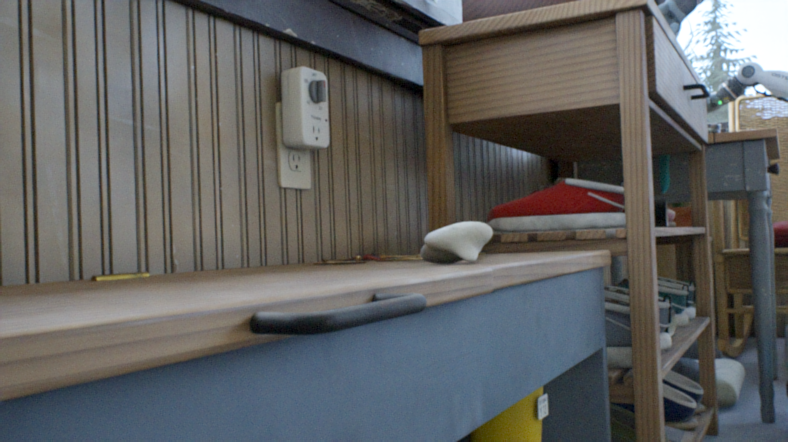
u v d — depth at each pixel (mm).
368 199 1206
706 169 1941
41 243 675
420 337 534
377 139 1241
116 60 761
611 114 1197
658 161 1997
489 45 1194
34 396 262
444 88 1222
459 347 595
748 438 1747
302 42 1031
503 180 1783
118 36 765
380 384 479
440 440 555
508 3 1192
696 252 1800
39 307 338
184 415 325
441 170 1215
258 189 959
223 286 463
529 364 748
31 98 676
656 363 1057
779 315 3318
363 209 1190
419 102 1391
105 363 262
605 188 1166
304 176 1039
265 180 969
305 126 984
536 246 1148
